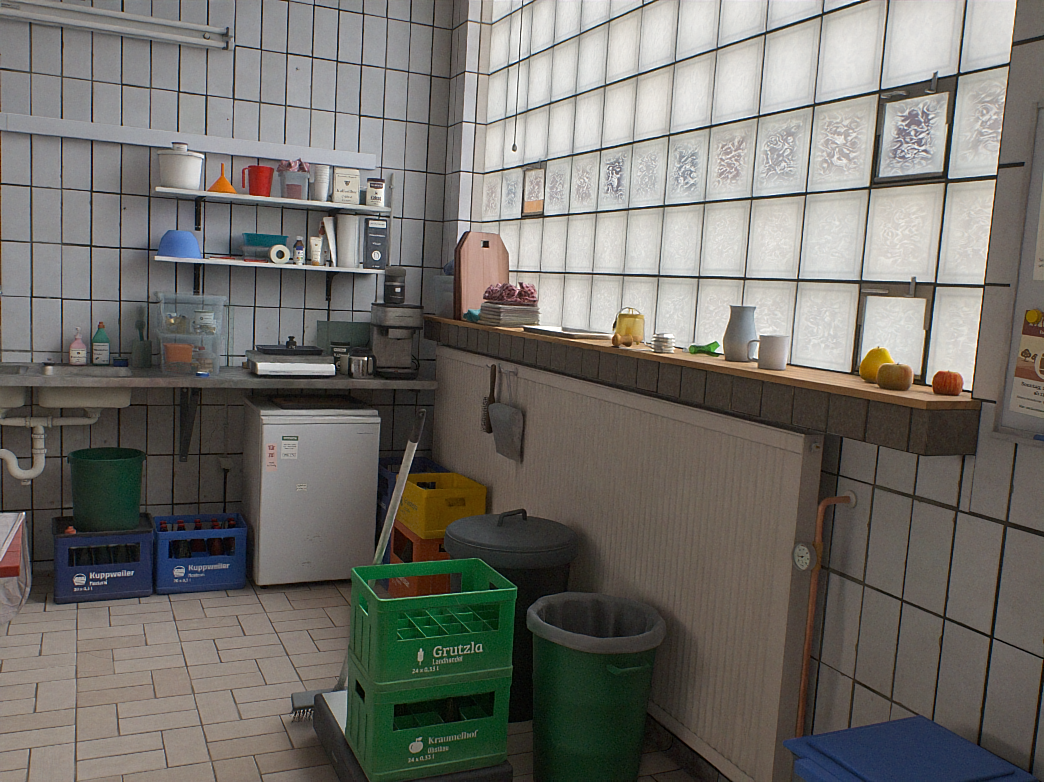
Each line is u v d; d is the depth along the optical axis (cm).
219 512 487.5
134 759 289.0
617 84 374.5
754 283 297.6
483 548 316.4
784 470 246.4
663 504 297.7
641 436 309.4
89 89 437.7
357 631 266.3
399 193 504.3
